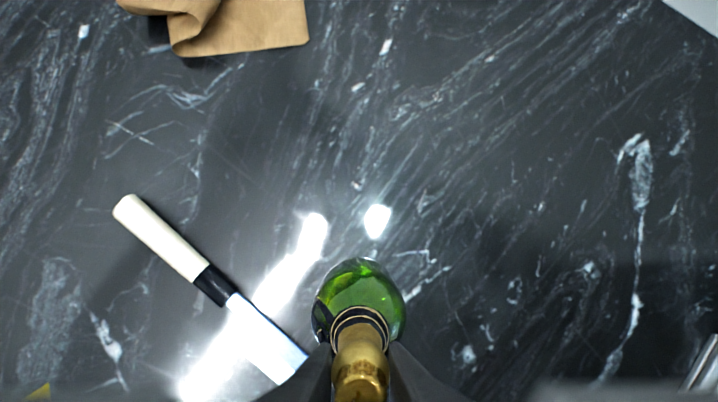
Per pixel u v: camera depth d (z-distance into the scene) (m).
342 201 0.429
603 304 0.430
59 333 0.399
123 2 0.401
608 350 0.424
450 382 0.412
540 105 0.453
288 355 0.401
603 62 0.463
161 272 0.411
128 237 0.413
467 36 0.458
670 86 0.463
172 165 0.424
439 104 0.447
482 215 0.435
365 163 0.435
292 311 0.413
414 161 0.438
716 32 0.469
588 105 0.456
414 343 0.415
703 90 0.465
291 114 0.437
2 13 0.435
